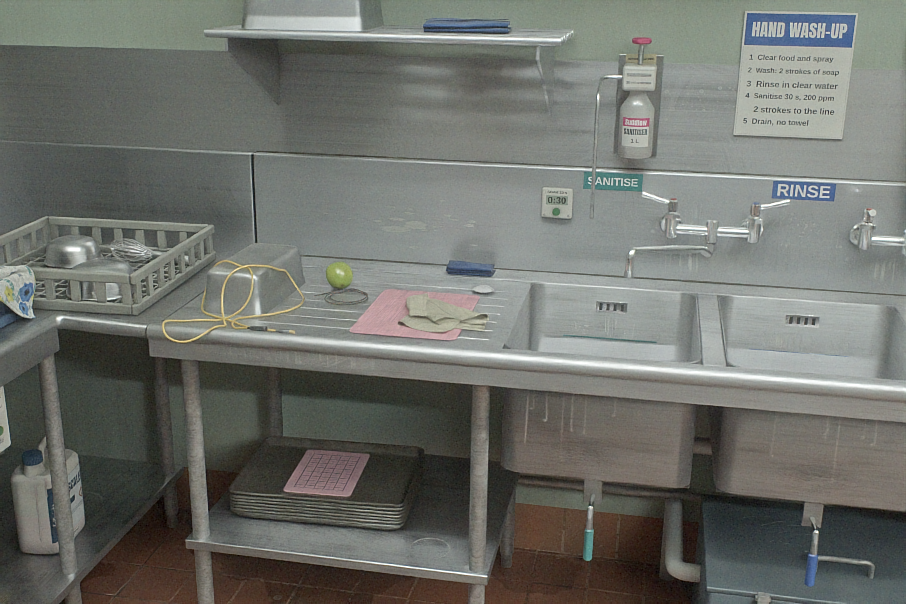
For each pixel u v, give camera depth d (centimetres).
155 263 254.1
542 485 294.2
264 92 287.3
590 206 258.1
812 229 265.6
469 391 302.0
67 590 260.6
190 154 293.4
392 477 276.4
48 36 295.0
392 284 272.3
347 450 290.7
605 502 303.9
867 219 255.6
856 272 266.6
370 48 277.7
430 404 305.7
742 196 266.6
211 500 331.2
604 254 278.4
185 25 286.0
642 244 275.5
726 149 267.2
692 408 224.2
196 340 233.8
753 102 261.7
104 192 302.3
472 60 273.3
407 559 249.4
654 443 226.7
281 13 248.3
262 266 249.9
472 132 279.0
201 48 287.1
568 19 265.4
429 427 308.0
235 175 292.6
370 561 248.4
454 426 306.3
